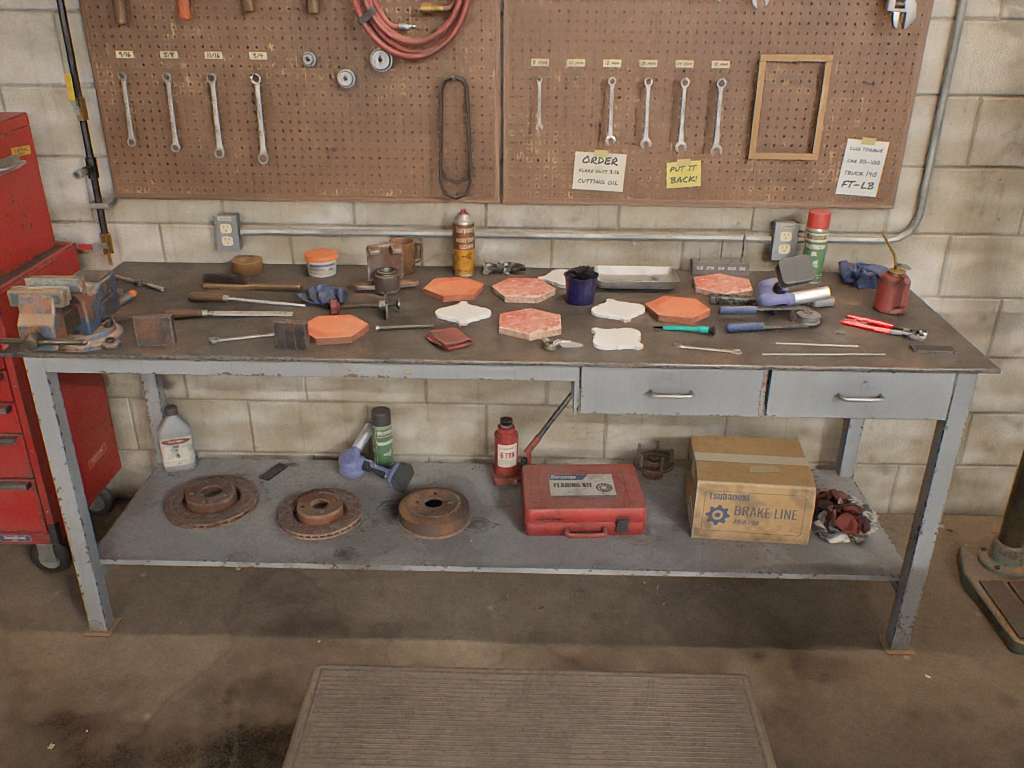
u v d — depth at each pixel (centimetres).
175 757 218.3
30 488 261.8
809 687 240.8
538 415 302.9
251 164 266.5
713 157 262.2
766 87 253.5
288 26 249.7
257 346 220.6
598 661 249.1
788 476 259.1
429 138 261.9
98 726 226.8
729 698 236.2
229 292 255.6
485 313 239.3
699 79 253.0
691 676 243.5
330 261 266.1
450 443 308.5
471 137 261.5
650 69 252.2
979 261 276.2
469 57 252.0
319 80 255.7
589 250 277.9
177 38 251.8
